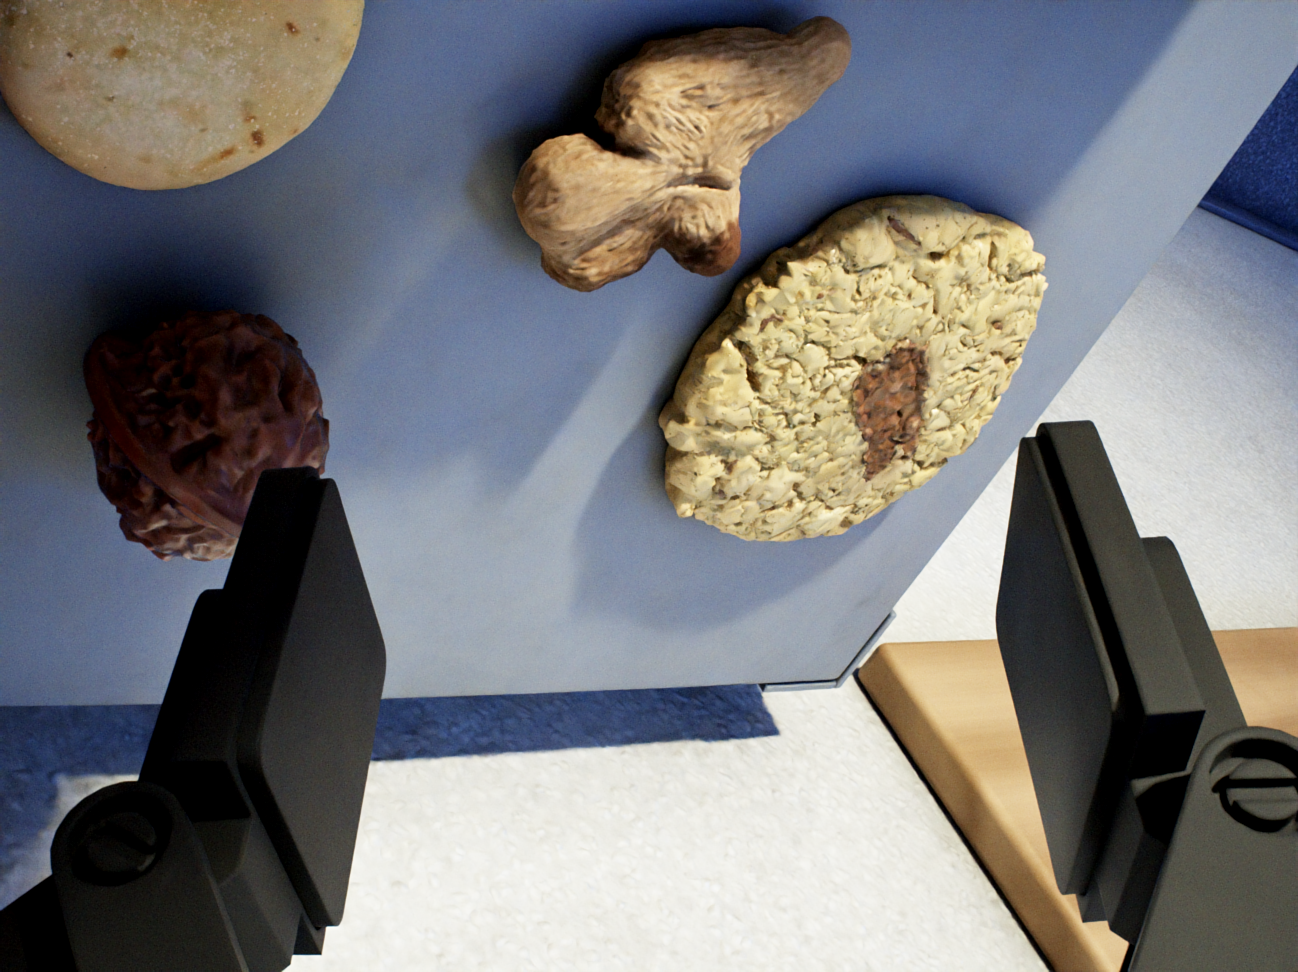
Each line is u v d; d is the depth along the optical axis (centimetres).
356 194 20.2
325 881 12.4
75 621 23.7
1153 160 28.3
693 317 25.4
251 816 11.2
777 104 20.9
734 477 27.6
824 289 25.0
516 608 29.4
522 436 25.7
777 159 23.5
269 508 13.0
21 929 10.4
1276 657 60.2
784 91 20.8
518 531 27.6
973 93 24.5
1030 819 40.5
